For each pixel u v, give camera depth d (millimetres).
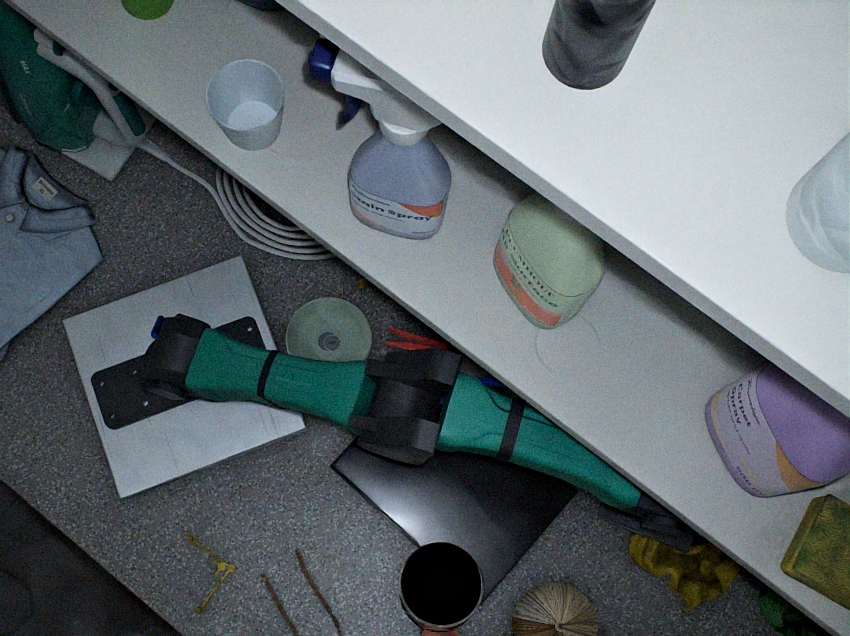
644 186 473
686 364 822
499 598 1162
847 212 418
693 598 1135
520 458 891
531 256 728
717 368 821
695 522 791
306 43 888
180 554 1170
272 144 864
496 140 478
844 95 486
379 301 1247
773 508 794
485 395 892
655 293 836
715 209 471
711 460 803
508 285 812
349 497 1188
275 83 829
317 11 493
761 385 696
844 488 799
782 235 468
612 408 812
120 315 1222
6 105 1200
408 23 492
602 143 478
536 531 1172
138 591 1160
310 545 1174
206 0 897
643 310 832
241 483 1191
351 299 1247
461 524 1173
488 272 839
